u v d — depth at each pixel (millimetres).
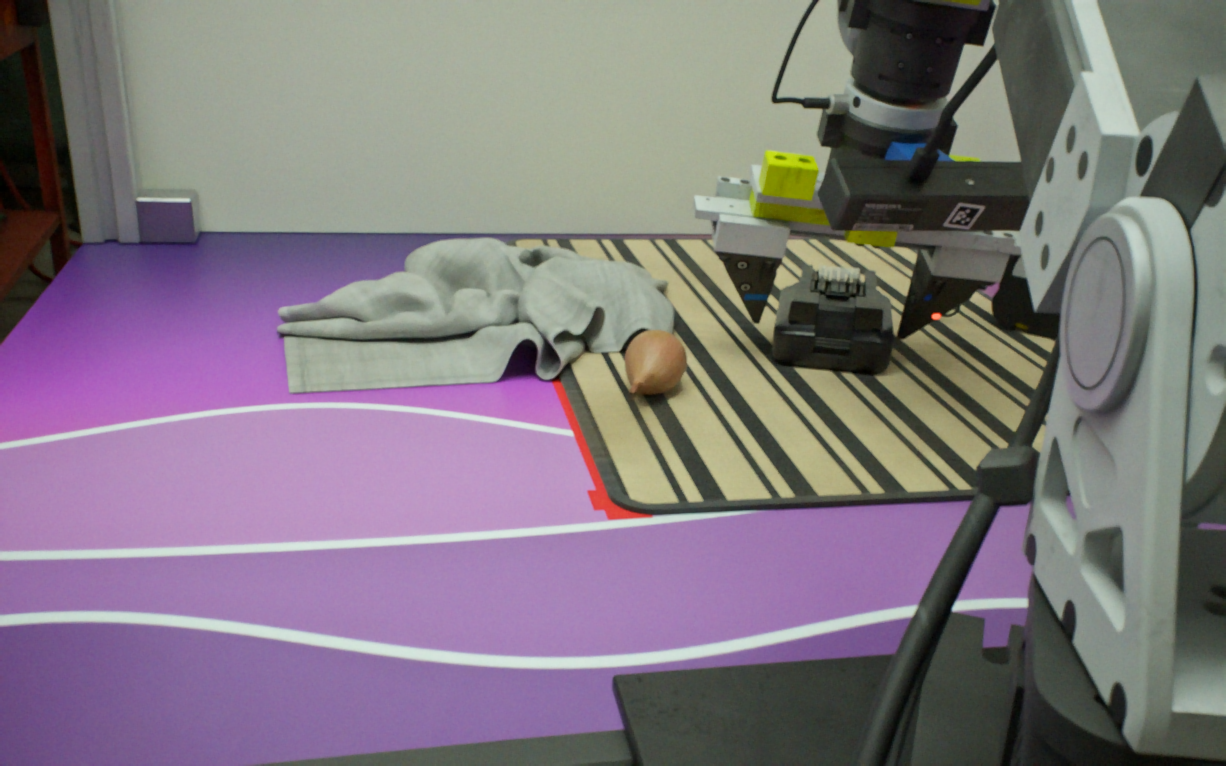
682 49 1014
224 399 671
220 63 946
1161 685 225
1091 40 298
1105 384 241
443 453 621
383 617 476
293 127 974
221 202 985
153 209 941
